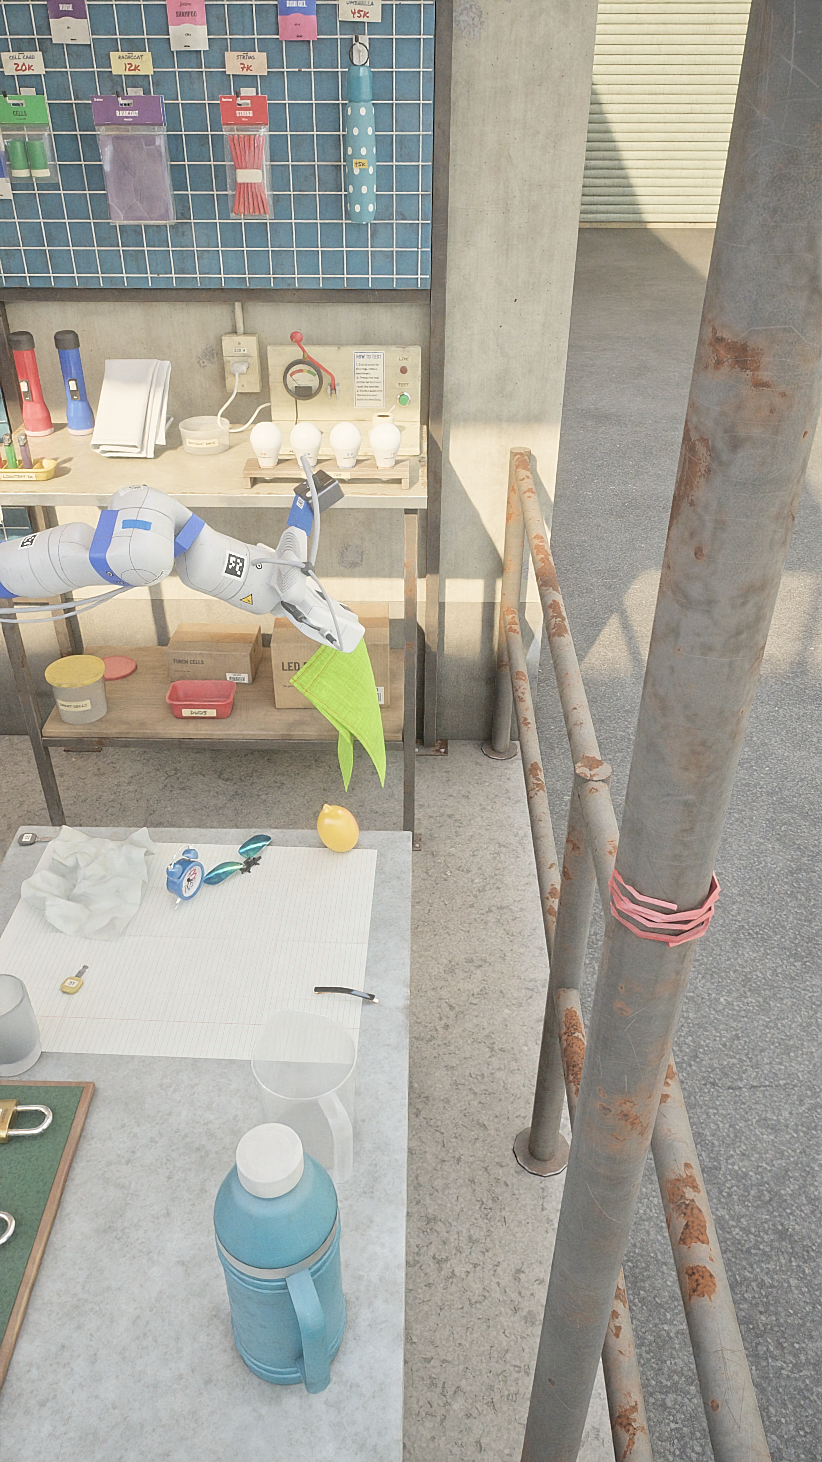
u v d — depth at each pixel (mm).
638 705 2928
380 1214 1082
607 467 4518
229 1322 991
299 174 1972
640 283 7785
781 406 356
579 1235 667
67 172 1978
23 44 1862
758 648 419
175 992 1331
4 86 1900
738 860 2382
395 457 1912
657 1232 1646
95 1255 1045
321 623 1157
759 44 309
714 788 454
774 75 308
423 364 2216
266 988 1336
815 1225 1655
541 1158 1738
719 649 411
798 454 370
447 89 1894
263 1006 1311
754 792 2594
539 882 1699
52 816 2392
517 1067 1905
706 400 366
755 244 332
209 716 2287
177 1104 1192
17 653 2141
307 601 1166
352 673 1313
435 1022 1991
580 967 1479
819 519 4038
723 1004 2031
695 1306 758
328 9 1823
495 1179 1720
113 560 1048
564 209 2039
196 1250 1050
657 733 446
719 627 406
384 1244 1055
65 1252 1048
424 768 2676
